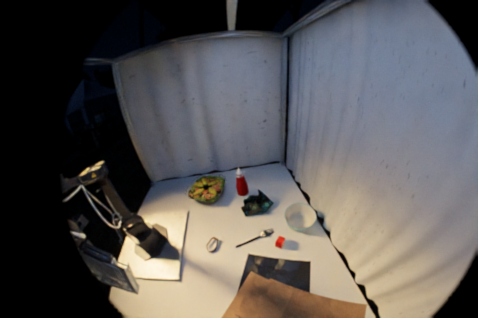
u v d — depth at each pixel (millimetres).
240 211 720
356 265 416
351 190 452
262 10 2631
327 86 485
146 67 522
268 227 642
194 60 612
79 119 4800
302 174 823
